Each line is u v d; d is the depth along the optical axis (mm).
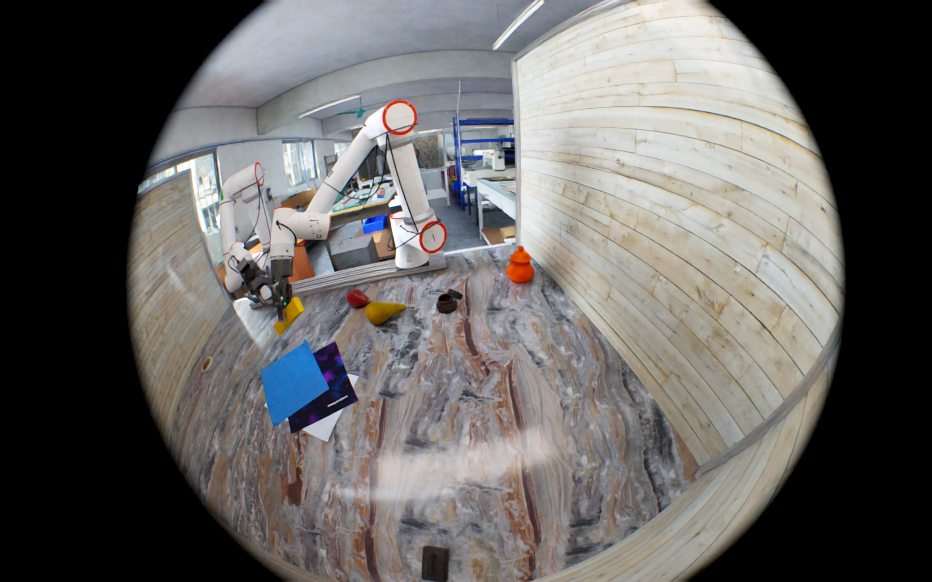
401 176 642
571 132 552
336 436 374
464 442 397
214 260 1357
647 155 341
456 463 356
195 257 491
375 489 287
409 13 1077
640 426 369
